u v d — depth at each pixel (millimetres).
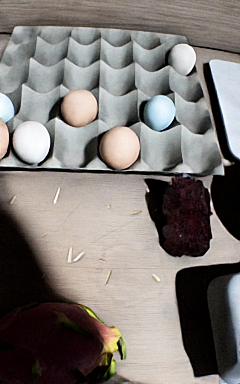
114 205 355
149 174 382
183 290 314
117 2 472
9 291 292
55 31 488
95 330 234
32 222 333
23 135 320
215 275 326
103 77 430
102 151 337
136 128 369
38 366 197
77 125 370
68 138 373
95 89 392
